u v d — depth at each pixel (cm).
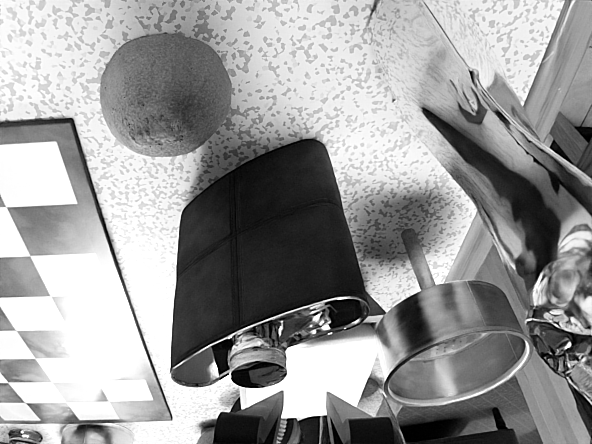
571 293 9.1
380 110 23.5
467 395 25.6
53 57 19.7
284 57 21.0
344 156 25.3
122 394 40.4
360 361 32.0
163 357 37.6
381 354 23.9
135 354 35.9
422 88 16.7
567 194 9.1
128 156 23.8
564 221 9.1
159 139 19.1
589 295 8.5
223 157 24.5
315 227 19.8
